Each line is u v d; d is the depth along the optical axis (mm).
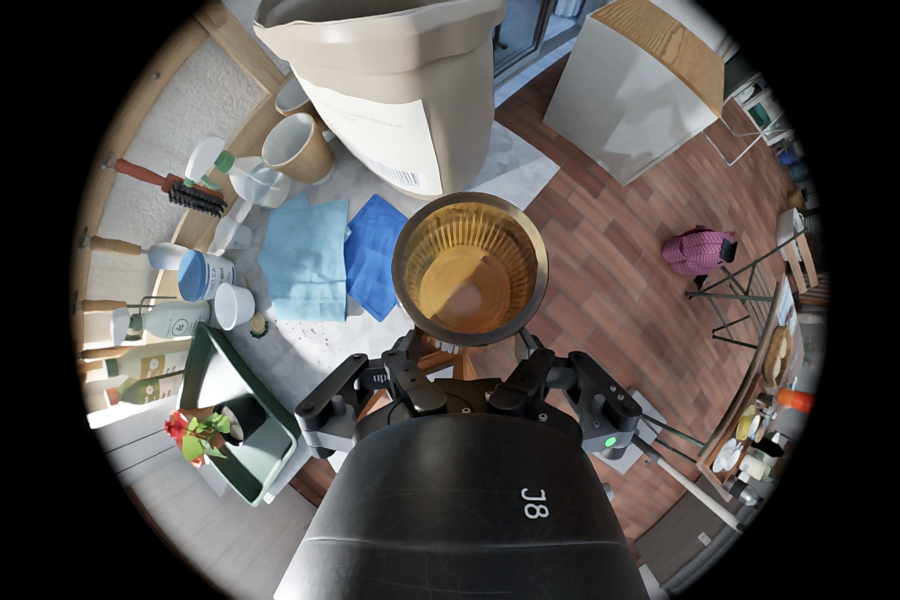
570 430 70
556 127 1180
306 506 1107
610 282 1183
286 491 1101
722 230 1131
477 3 86
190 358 351
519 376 97
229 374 392
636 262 1176
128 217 204
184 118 211
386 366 119
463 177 319
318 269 375
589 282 1190
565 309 1194
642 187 1180
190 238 344
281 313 375
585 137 1092
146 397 262
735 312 1109
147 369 254
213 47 158
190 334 358
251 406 356
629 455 1081
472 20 96
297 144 344
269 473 384
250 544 601
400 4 167
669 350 1148
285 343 389
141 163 180
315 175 354
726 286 1122
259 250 397
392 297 379
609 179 1193
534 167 373
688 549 619
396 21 82
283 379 388
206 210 317
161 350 298
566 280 1197
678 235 1051
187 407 379
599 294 1186
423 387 89
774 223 1068
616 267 1183
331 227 384
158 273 336
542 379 102
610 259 1186
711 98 407
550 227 1208
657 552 817
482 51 142
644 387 1153
